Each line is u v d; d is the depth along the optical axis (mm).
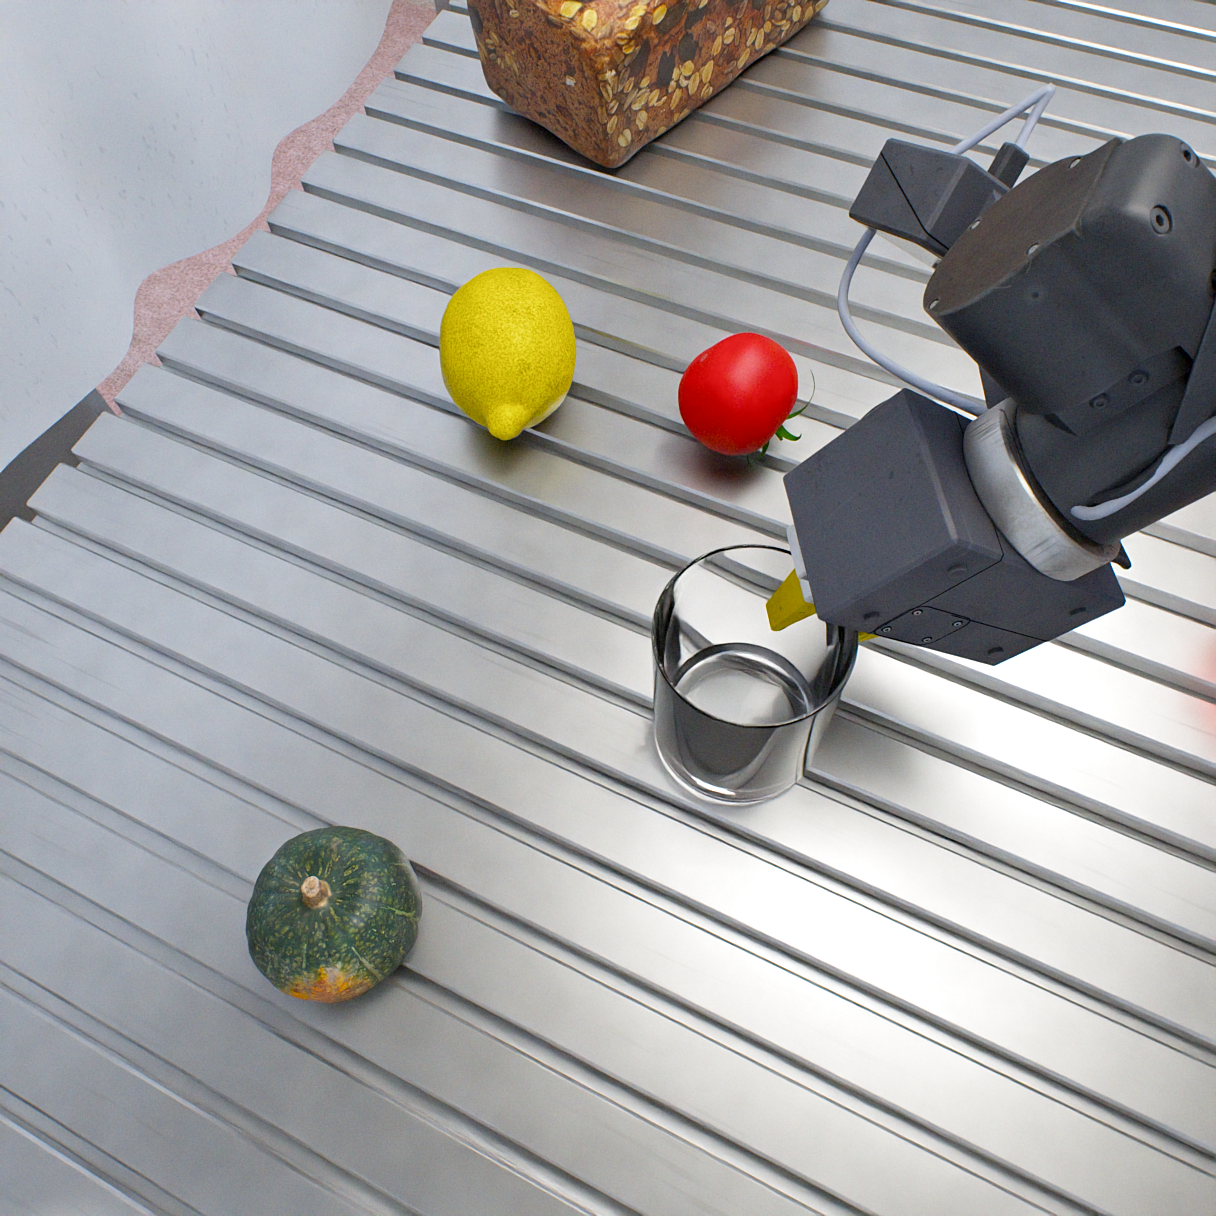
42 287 553
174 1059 443
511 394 530
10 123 512
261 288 641
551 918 460
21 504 1215
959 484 336
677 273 627
